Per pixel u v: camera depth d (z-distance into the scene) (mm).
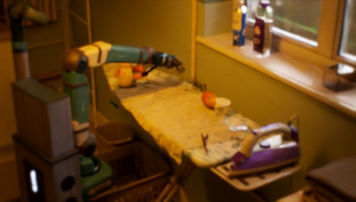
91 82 3854
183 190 2302
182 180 2318
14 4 1804
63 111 1723
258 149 1737
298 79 1975
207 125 2010
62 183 1795
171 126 1999
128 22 3098
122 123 3356
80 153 1937
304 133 1997
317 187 1559
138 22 2986
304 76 2004
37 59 3883
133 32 3070
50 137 1717
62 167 1773
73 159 1799
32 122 1776
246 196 2433
